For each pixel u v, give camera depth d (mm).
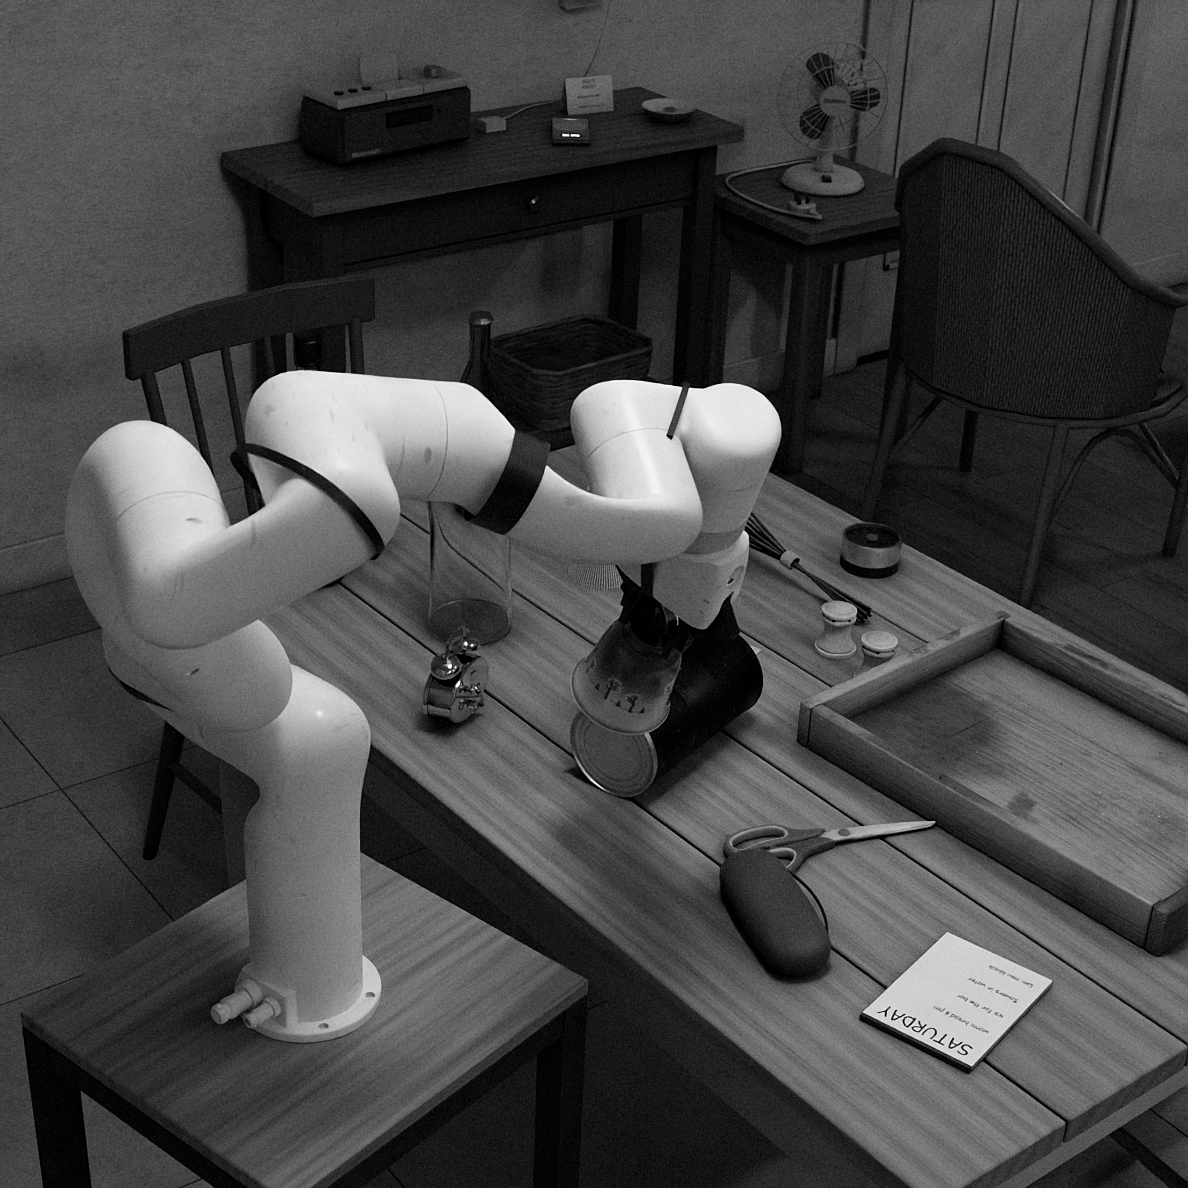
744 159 4523
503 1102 2724
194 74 3668
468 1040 1743
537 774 2061
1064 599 4011
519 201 3815
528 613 2347
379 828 3258
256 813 1653
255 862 1676
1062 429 3835
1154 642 3875
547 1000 1793
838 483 4431
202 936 1851
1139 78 5167
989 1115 1654
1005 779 2062
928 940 1850
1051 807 2022
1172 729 2139
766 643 2308
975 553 4168
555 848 1952
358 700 2169
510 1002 1788
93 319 3752
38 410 3762
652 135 3928
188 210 3774
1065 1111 1661
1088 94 5148
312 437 1352
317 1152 1620
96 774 3358
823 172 4390
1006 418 3863
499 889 2085
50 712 3516
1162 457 4149
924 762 2084
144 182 3699
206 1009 1764
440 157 3755
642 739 1982
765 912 1818
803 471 4477
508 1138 2666
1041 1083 1689
